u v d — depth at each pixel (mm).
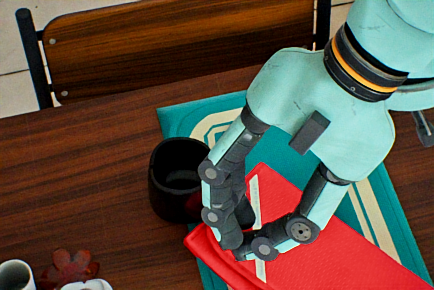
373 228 1204
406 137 1281
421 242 1195
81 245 1195
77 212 1221
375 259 1148
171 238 1200
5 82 2269
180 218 1185
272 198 1188
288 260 1141
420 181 1243
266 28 1399
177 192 1141
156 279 1169
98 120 1299
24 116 1303
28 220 1215
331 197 736
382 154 703
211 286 1161
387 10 643
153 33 1357
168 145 1191
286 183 1205
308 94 684
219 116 1299
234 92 1321
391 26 644
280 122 701
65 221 1214
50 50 1337
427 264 1178
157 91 1325
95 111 1307
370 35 645
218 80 1335
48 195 1235
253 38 1407
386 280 1131
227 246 781
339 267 1137
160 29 1355
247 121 716
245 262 1140
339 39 669
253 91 708
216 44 1399
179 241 1198
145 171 1254
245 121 717
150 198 1186
